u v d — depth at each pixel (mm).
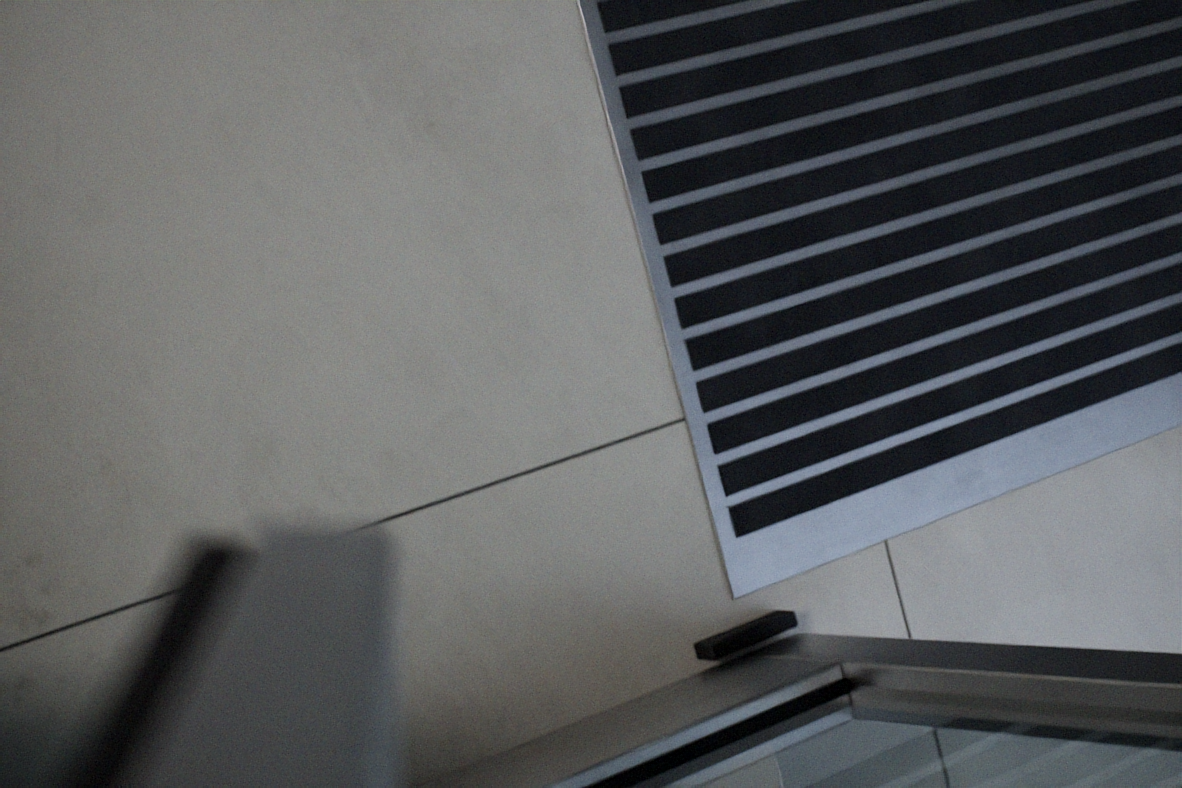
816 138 1777
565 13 1680
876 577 1779
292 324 1556
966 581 1822
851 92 1797
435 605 1593
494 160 1642
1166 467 1936
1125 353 1919
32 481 1461
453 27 1634
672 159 1713
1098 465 1899
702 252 1718
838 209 1783
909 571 1795
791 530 1740
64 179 1486
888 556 1789
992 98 1867
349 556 64
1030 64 1892
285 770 54
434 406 1604
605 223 1683
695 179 1720
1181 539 1938
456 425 1611
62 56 1492
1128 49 1944
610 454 1671
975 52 1862
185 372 1516
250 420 1536
